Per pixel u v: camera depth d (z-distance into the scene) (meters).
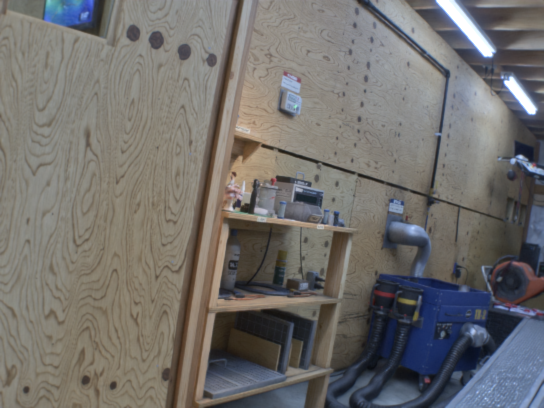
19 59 1.156
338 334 3.414
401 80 3.636
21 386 1.240
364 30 3.176
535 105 5.413
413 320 3.392
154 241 1.461
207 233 1.664
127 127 1.368
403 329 3.296
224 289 2.236
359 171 3.340
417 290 3.263
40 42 1.184
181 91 1.462
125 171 1.379
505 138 5.865
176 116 1.462
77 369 1.342
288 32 2.620
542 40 3.829
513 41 3.968
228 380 2.090
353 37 3.089
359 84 3.207
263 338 2.428
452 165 4.605
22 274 1.222
